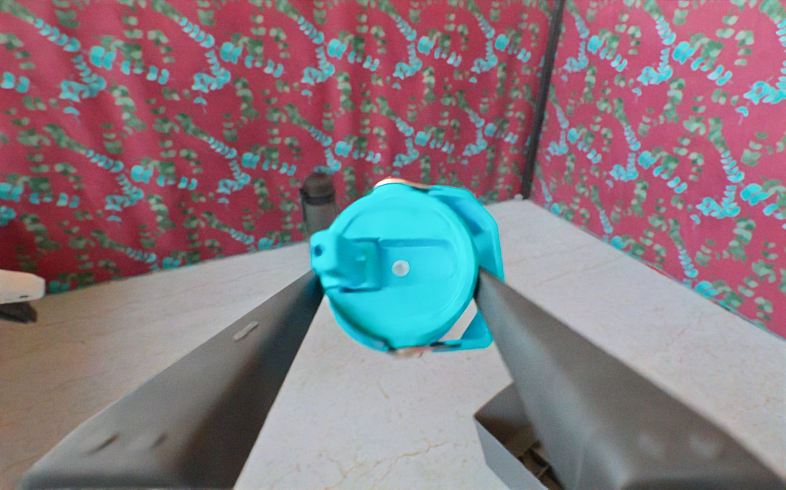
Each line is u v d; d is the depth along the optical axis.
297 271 0.989
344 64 0.930
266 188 1.002
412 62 0.998
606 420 0.076
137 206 0.903
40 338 0.789
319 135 0.989
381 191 0.180
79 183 0.833
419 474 0.559
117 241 0.913
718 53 0.786
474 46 1.043
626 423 0.075
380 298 0.170
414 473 0.561
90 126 0.792
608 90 1.006
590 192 1.123
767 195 0.761
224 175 0.940
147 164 0.865
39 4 0.684
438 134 1.120
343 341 0.782
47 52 0.717
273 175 0.995
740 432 0.614
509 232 1.159
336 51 0.913
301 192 0.889
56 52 0.721
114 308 0.868
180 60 0.804
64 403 0.660
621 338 0.789
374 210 0.179
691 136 0.862
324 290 0.174
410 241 0.180
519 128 1.226
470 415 0.640
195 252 1.000
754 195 0.778
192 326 0.819
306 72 0.908
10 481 0.551
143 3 0.740
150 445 0.069
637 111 0.953
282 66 0.885
